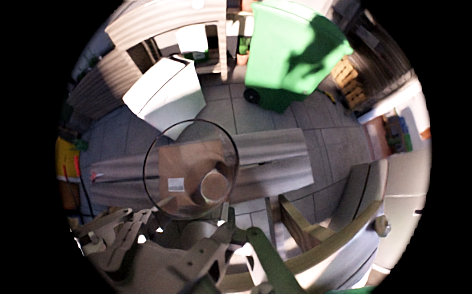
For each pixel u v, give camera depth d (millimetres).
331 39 240
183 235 625
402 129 849
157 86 415
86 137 666
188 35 534
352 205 651
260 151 414
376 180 534
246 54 994
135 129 807
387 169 470
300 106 1031
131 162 348
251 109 956
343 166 932
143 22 218
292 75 565
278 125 946
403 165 296
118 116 812
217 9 321
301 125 975
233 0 447
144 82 417
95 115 659
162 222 73
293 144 435
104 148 706
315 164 900
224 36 519
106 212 278
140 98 392
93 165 297
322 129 998
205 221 696
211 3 275
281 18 266
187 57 729
